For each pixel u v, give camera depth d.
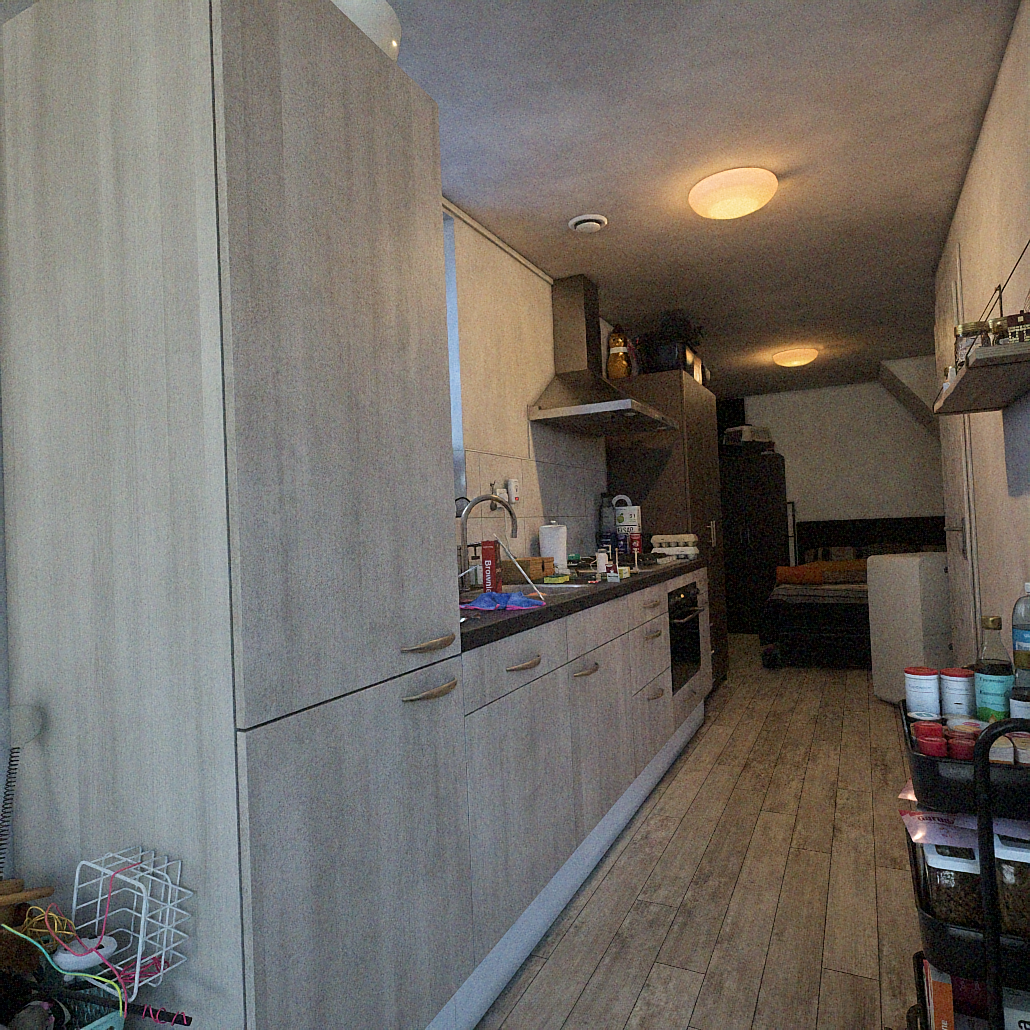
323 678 1.132
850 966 1.756
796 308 4.313
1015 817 1.079
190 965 1.034
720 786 2.971
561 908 2.059
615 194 2.709
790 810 2.698
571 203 2.769
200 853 1.024
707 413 4.656
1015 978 1.079
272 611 1.042
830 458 7.016
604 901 2.108
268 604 1.035
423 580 1.402
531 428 3.302
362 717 1.214
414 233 1.436
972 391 1.865
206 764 1.019
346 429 1.214
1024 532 2.045
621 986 1.719
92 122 1.140
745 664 5.401
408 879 1.309
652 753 2.789
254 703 1.003
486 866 1.570
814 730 3.684
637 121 2.221
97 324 1.134
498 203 2.741
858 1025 1.554
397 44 1.475
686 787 2.976
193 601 1.031
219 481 1.007
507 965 1.748
